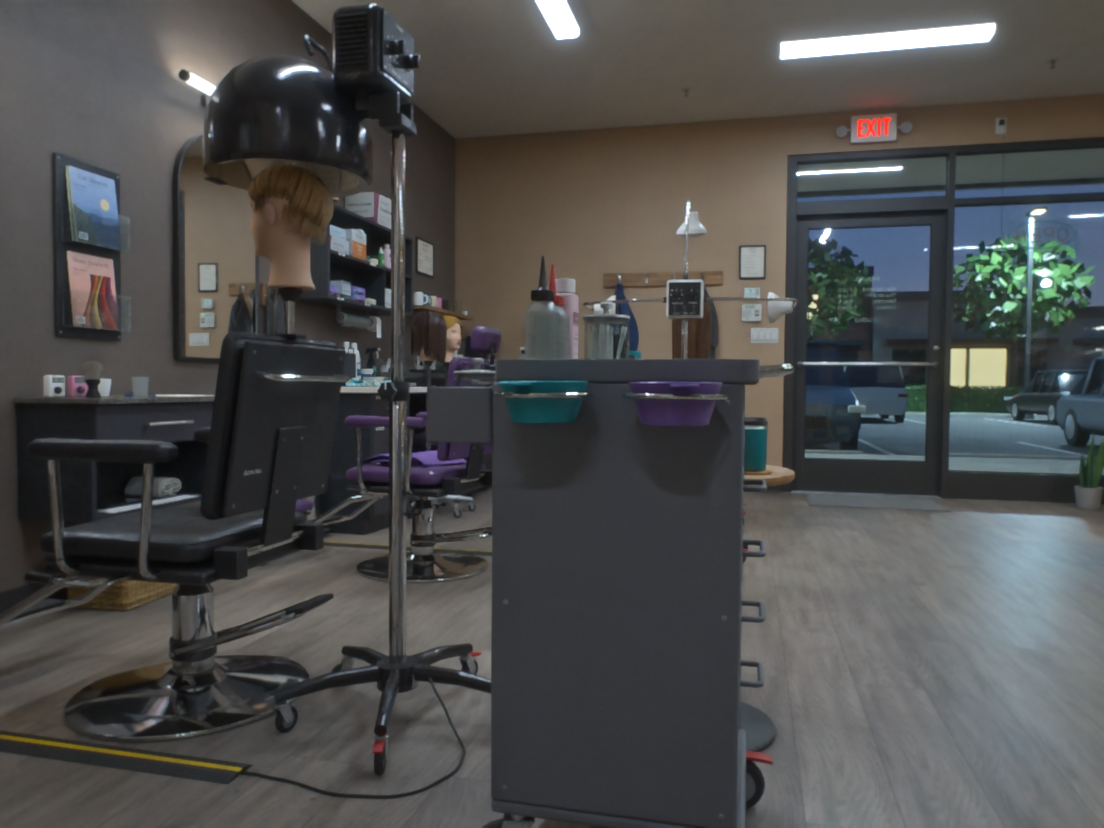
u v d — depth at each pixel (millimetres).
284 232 1922
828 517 4991
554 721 1243
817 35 4684
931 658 2391
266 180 1895
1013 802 1560
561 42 4807
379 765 1626
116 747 1750
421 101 5826
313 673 2226
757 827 1464
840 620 2775
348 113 1866
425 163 6098
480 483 3570
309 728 1870
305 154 1791
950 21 4492
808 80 5370
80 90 2967
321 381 1988
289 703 1998
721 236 6208
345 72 1815
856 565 3641
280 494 1975
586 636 1227
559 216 6507
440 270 6425
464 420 1269
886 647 2489
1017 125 5698
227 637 1923
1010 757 1751
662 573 1196
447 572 3353
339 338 4864
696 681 1189
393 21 1854
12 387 2712
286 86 1782
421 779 1632
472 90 5601
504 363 1245
